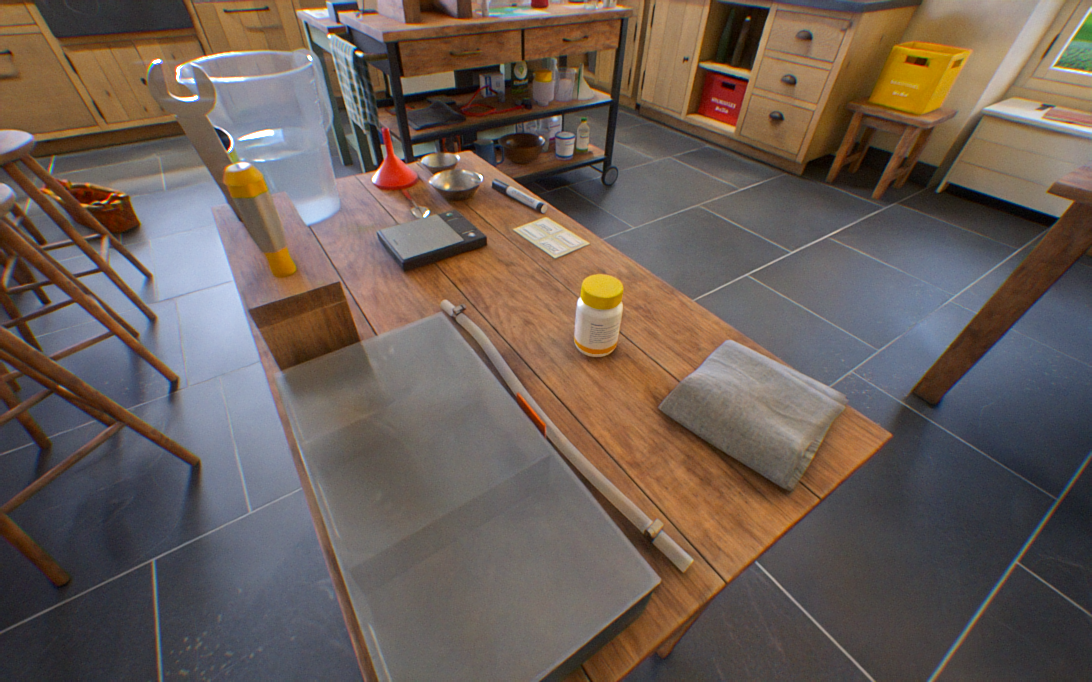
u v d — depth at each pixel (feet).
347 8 6.946
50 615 3.415
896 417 4.872
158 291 6.350
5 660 3.207
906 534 3.939
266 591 3.552
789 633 3.381
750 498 1.311
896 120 7.925
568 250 2.271
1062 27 7.825
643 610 1.096
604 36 7.182
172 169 9.375
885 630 3.403
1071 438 4.697
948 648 3.322
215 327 5.811
